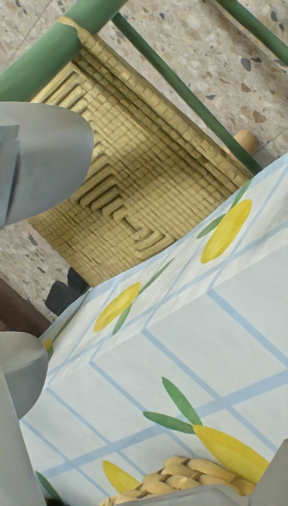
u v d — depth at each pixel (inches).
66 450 41.56
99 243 55.66
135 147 48.27
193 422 33.89
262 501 7.37
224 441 33.60
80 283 99.43
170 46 71.55
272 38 49.69
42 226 57.88
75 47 45.74
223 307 28.36
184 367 31.77
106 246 55.58
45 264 101.94
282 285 26.21
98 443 39.31
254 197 31.04
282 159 31.29
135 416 35.97
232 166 46.38
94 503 43.86
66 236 57.13
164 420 34.95
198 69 71.57
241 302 27.73
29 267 104.17
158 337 31.41
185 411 33.68
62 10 75.20
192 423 33.98
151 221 51.59
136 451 37.90
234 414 32.03
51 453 42.68
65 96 48.83
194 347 30.64
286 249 25.15
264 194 30.31
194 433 34.38
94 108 48.03
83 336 39.35
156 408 34.67
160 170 48.40
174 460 36.02
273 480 7.61
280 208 27.86
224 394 31.54
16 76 44.09
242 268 26.80
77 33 45.73
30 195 9.69
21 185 9.54
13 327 108.11
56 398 38.63
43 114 9.90
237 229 30.18
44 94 49.49
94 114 48.42
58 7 75.22
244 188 33.03
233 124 73.38
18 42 80.57
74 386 37.05
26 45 80.27
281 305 26.82
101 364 34.71
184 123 46.17
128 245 54.21
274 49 49.77
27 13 77.60
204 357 30.71
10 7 78.22
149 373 33.28
